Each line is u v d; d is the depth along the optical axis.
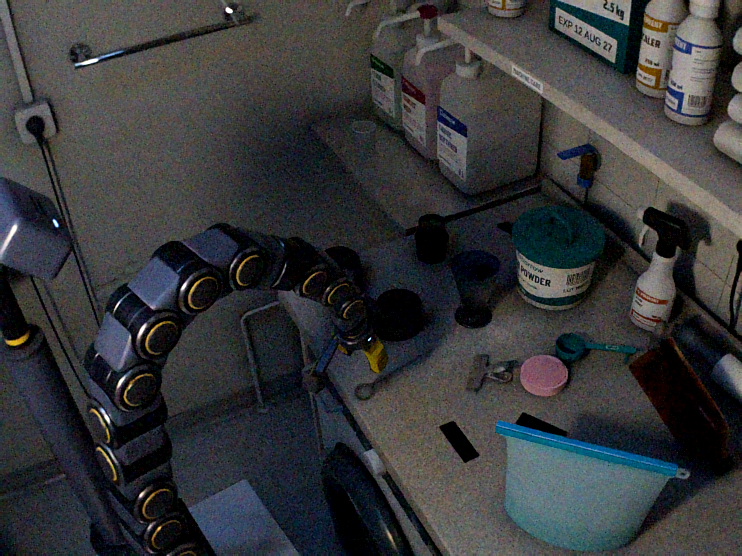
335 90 1.848
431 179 1.634
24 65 1.450
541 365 1.175
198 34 1.524
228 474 2.155
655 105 0.958
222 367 2.207
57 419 0.763
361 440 1.325
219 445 2.239
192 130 1.731
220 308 2.077
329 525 2.013
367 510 1.323
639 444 1.069
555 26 1.144
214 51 1.642
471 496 1.020
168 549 0.808
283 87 1.777
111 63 1.543
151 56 1.578
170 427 2.244
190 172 1.793
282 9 1.657
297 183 1.958
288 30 1.695
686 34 0.848
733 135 0.826
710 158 0.853
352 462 1.415
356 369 1.217
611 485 0.875
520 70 1.058
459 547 0.958
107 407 0.678
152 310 0.656
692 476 1.016
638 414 1.113
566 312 1.296
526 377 1.161
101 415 0.687
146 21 1.526
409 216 1.532
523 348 1.236
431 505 1.012
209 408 2.274
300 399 2.373
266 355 2.261
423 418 1.133
